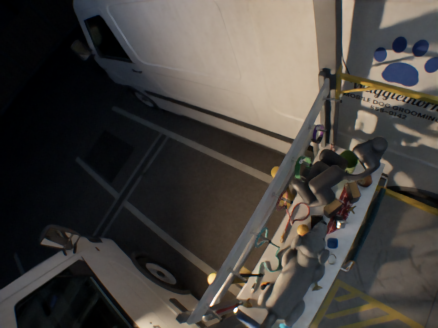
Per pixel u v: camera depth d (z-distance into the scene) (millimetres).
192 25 1778
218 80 2210
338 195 1499
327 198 1072
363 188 1454
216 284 889
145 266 2641
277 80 1753
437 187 1622
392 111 1321
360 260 1908
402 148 1532
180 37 1992
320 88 1156
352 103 1482
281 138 2539
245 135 3111
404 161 1621
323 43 952
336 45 926
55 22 9050
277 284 1118
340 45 976
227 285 1258
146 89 3698
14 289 1166
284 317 1038
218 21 1594
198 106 3118
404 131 1382
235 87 2155
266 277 1441
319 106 1112
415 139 1376
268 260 1485
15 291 1158
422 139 1336
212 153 3689
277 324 1289
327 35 903
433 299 1574
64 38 9507
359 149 984
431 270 1657
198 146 3850
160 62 2564
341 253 1340
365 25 1029
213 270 2891
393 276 1748
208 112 3071
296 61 1495
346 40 1159
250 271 2725
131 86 3999
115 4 2077
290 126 2224
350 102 1486
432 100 889
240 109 2528
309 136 1470
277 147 2861
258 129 2673
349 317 1741
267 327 965
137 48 2592
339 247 1360
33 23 8442
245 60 1760
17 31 8128
